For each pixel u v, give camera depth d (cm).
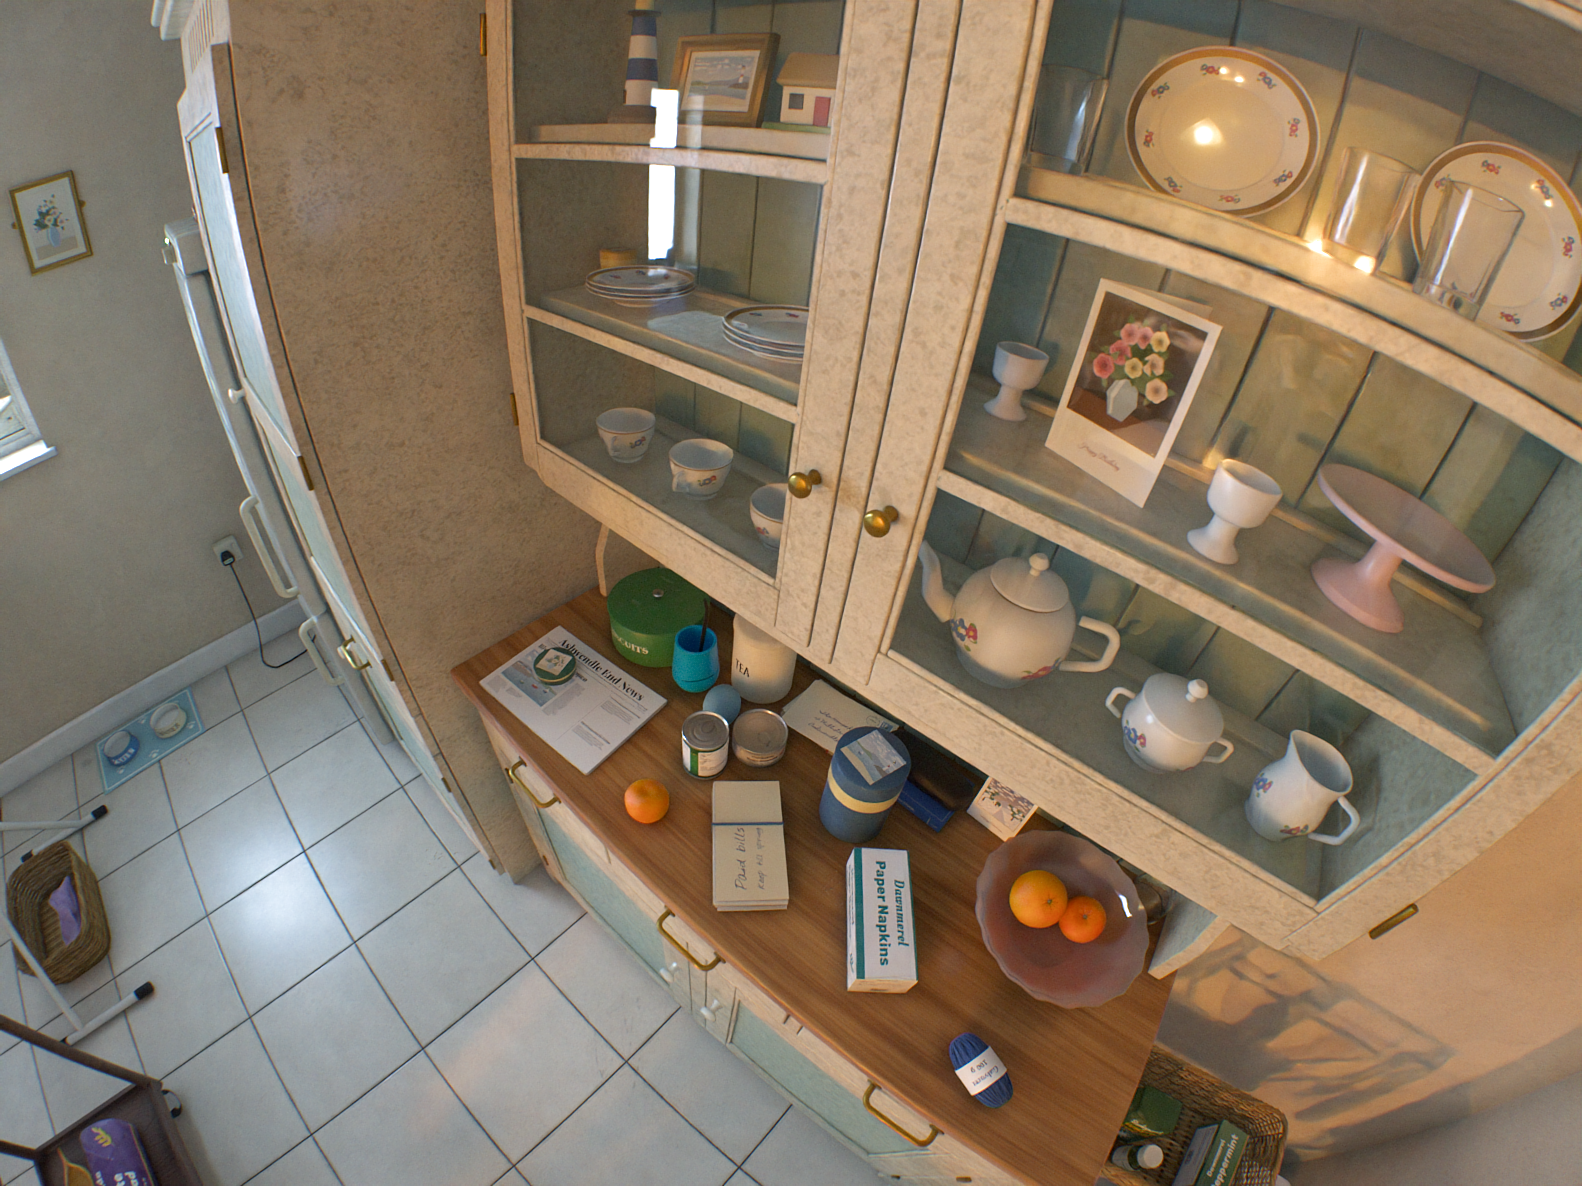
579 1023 123.8
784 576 60.8
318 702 185.5
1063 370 57.4
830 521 53.7
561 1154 99.5
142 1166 60.1
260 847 141.4
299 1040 105.0
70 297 105.7
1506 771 23.6
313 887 136.6
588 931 142.5
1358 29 26.9
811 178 39.9
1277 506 45.2
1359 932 33.9
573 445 91.2
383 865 146.4
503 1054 114.9
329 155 51.9
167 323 132.7
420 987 123.2
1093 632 67.8
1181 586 35.8
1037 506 44.8
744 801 82.1
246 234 49.4
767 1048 94.7
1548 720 21.2
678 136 49.9
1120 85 41.3
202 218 73.0
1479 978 46.2
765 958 67.2
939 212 35.2
